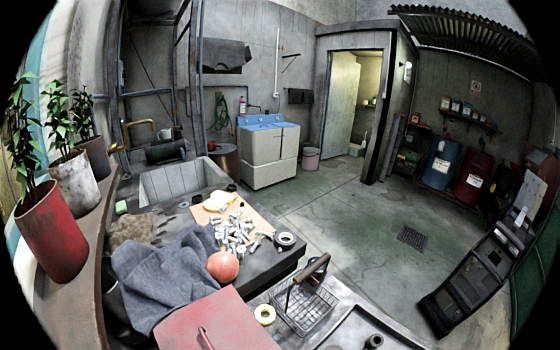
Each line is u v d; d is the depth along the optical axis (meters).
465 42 1.120
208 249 0.437
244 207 0.660
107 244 0.377
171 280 0.315
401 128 2.504
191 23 0.756
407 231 1.625
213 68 1.436
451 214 1.852
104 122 0.632
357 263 1.303
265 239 0.526
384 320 0.320
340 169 3.066
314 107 2.973
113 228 0.459
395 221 1.787
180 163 1.020
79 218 0.202
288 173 2.528
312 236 1.592
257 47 1.962
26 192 0.058
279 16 1.921
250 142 1.991
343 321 0.333
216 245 0.461
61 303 0.061
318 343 0.273
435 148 2.184
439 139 2.196
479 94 1.690
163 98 1.533
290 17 2.024
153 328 0.181
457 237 1.441
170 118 1.667
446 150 2.108
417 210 1.972
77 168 0.193
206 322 0.219
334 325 0.310
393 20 1.466
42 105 0.166
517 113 1.111
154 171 0.921
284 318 0.348
